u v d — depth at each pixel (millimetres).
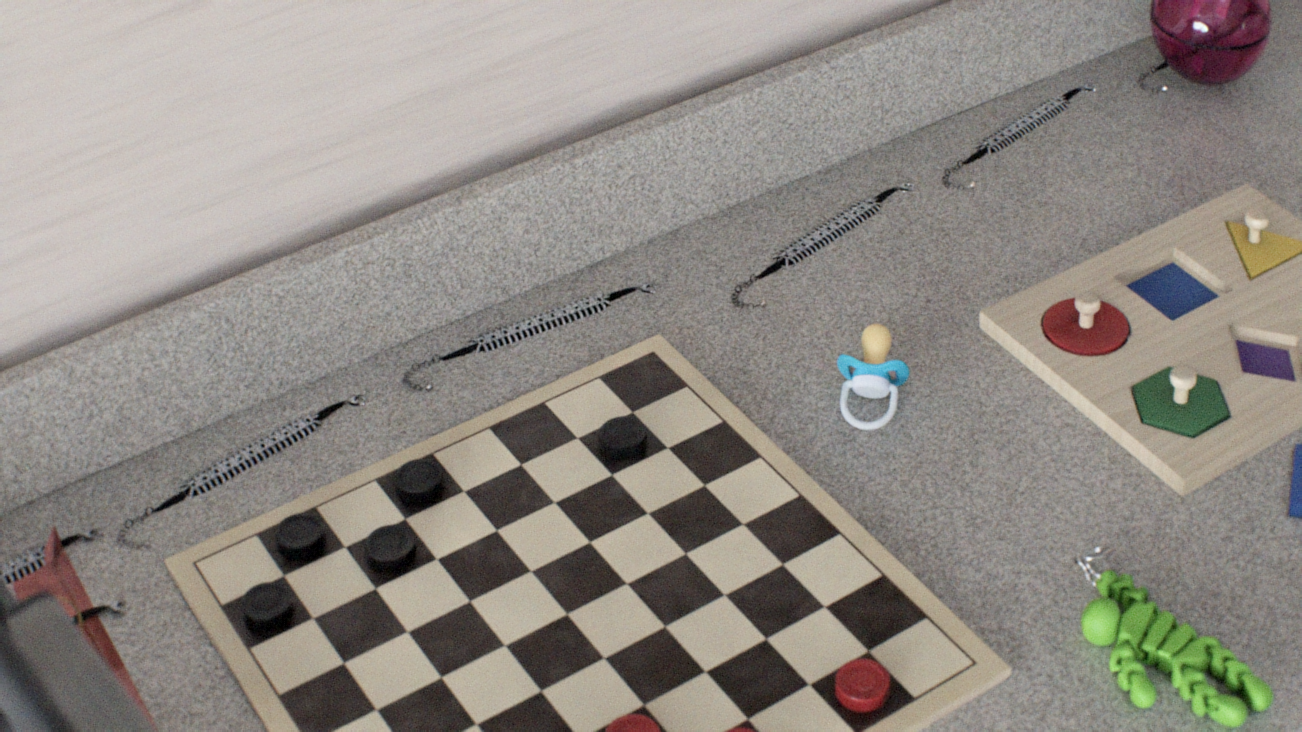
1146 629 1125
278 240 1345
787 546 1198
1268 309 1347
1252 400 1273
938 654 1125
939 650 1127
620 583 1180
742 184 1484
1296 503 1201
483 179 1375
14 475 1248
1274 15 1689
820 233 1452
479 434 1290
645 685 1117
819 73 1478
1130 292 1368
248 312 1296
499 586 1182
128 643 1163
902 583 1170
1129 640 1117
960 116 1575
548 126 1429
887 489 1243
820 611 1155
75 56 1204
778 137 1484
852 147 1529
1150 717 1088
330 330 1338
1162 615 1129
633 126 1420
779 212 1481
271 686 1125
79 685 623
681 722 1094
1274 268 1383
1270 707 1087
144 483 1275
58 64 1200
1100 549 1185
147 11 1219
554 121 1430
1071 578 1175
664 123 1421
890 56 1510
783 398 1315
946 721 1094
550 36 1396
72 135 1226
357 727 1100
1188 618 1144
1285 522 1202
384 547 1200
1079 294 1331
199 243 1312
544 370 1348
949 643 1131
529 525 1222
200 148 1282
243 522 1243
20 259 1242
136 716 614
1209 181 1493
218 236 1318
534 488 1248
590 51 1420
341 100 1325
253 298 1293
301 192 1339
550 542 1209
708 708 1102
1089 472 1246
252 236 1332
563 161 1388
